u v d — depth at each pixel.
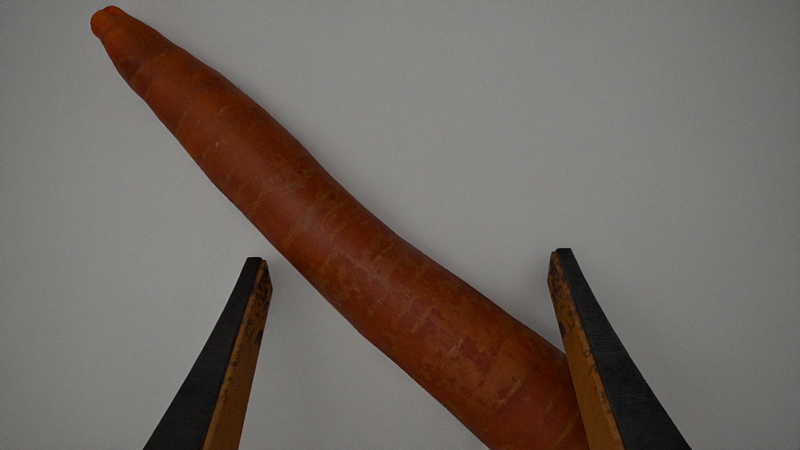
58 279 0.150
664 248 0.155
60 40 0.154
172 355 0.149
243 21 0.156
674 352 0.153
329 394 0.150
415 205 0.154
